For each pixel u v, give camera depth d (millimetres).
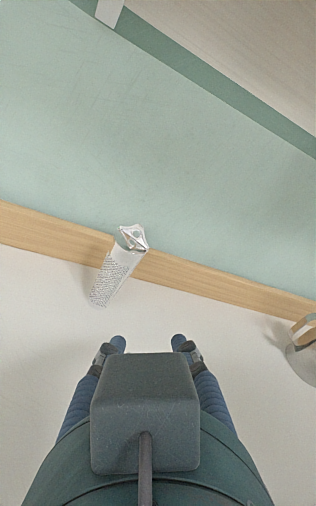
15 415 259
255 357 487
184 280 507
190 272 497
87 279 429
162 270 482
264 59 349
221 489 83
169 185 430
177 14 309
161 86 348
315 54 355
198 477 84
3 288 350
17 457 239
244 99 373
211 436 107
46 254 423
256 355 492
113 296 386
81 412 149
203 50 333
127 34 312
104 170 400
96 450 82
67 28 301
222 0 308
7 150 364
